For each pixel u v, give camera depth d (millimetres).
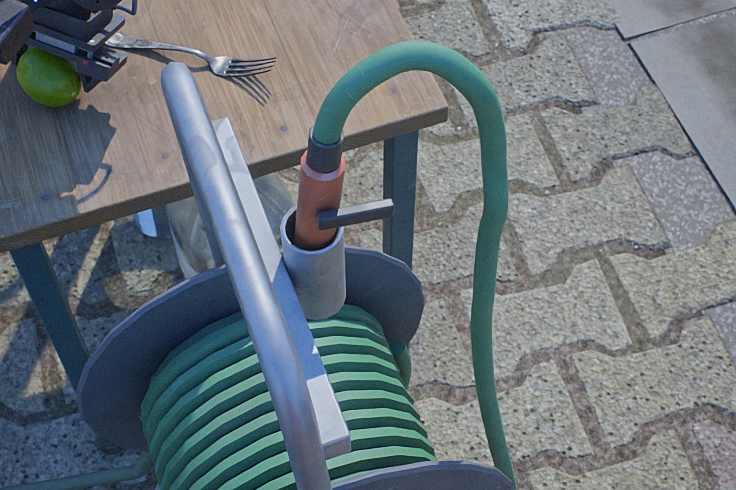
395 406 1012
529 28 1973
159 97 1181
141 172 1130
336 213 738
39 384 1612
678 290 1693
